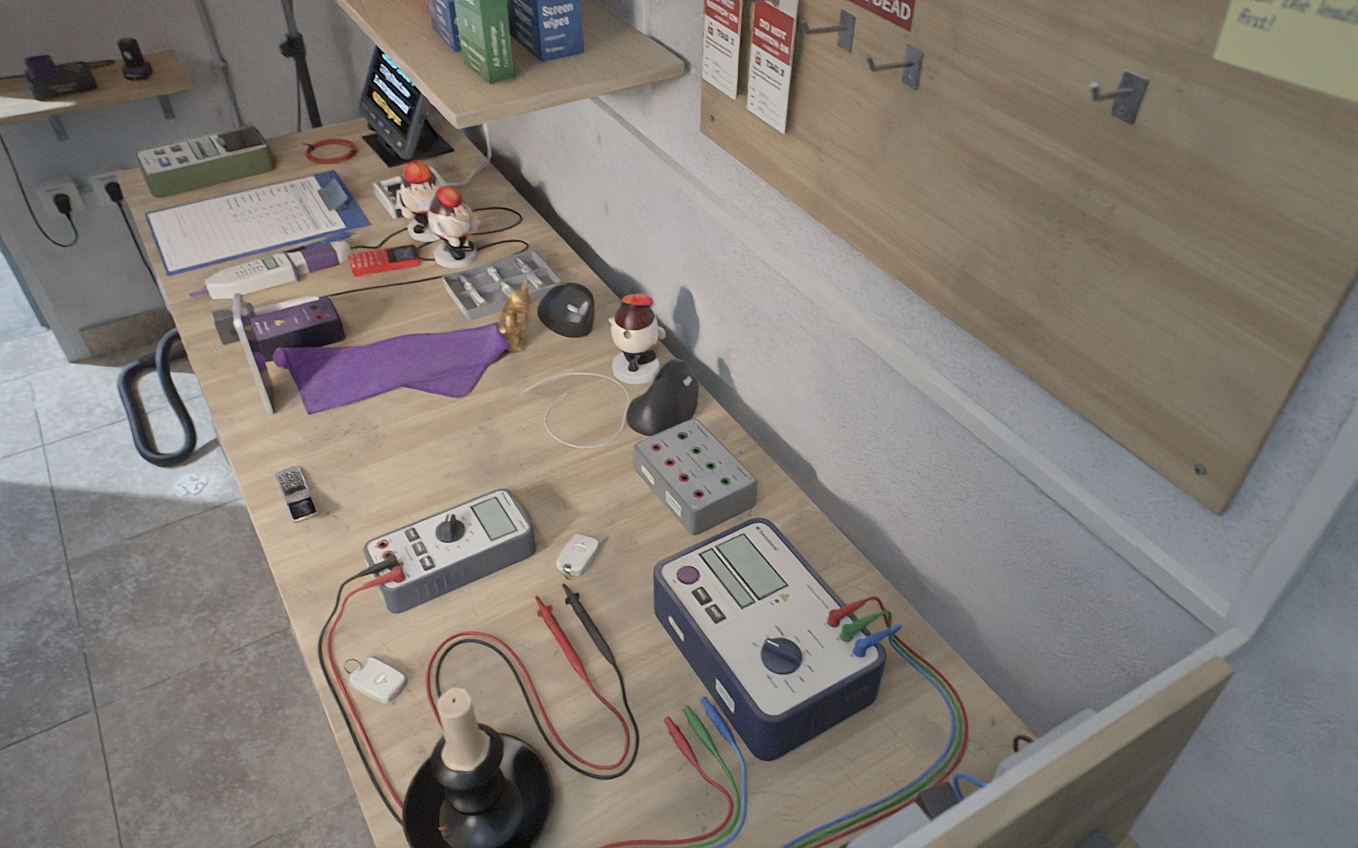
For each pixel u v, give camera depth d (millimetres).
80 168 2587
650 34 1374
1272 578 793
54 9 2364
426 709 1090
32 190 2561
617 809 1009
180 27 2516
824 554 1255
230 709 2056
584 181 1755
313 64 2733
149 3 2452
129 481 2529
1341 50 626
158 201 1873
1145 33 732
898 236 1047
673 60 1300
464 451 1387
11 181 2525
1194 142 728
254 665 2133
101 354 2890
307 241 1779
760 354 1416
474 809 945
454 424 1428
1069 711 1097
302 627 1168
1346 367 703
